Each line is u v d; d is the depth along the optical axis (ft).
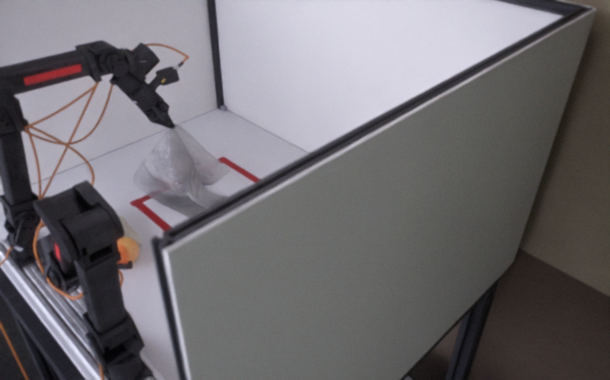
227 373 1.907
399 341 3.119
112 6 5.031
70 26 4.832
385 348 2.997
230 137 5.940
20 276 4.058
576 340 4.564
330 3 4.593
